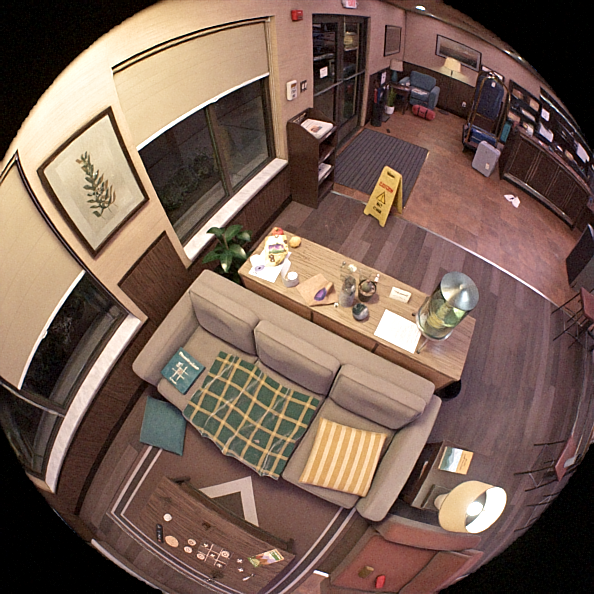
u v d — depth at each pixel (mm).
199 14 846
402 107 4436
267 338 1544
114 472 1748
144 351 1725
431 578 777
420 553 1099
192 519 1310
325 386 1600
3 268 721
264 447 1565
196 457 1893
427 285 2618
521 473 1487
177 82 1225
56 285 1147
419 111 4444
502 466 1672
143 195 1404
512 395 2003
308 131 2334
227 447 1536
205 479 1802
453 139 4167
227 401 1709
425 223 3030
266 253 1770
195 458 1888
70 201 975
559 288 2548
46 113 525
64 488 1215
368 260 2776
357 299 1597
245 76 1662
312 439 1601
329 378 1505
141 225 1521
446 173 3561
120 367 1793
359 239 2913
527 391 1995
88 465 1599
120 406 1908
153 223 1606
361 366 1476
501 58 2602
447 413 2007
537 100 2845
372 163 3610
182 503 1368
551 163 2628
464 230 2985
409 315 1537
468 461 1292
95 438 1668
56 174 817
